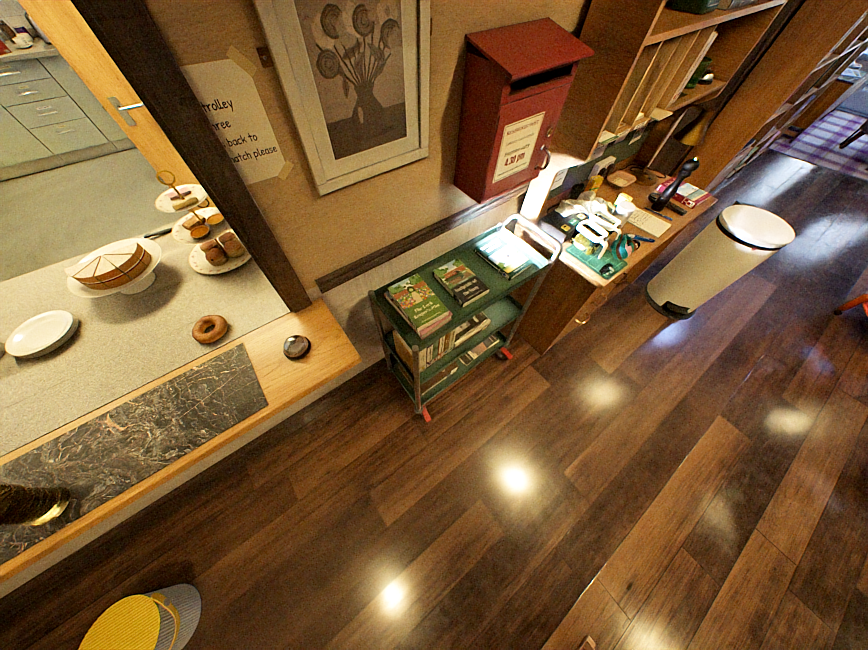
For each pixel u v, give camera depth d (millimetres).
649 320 2043
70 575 1252
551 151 1138
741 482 1479
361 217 891
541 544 1333
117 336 924
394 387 1754
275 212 720
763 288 2218
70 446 736
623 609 1213
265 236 726
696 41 1013
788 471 1509
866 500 1438
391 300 1039
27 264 2313
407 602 1221
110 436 751
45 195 2840
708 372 1822
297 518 1383
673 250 2451
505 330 1989
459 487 1459
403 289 1033
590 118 969
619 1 775
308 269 906
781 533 1361
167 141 1902
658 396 1732
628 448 1567
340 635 1165
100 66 1547
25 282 1049
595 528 1368
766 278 2276
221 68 493
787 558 1310
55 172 3074
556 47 735
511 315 1454
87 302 1000
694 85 1321
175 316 969
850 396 1739
